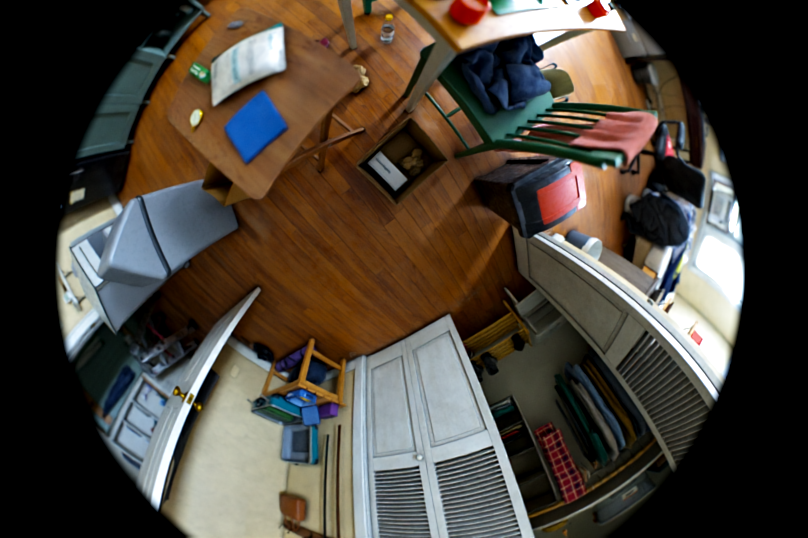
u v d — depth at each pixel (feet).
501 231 3.945
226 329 2.648
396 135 2.828
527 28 0.473
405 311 4.773
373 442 3.239
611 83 1.722
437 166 2.607
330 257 3.844
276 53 0.605
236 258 3.552
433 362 4.113
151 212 1.135
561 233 4.131
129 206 0.766
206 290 3.838
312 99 0.914
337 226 3.544
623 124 0.598
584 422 1.713
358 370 5.090
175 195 1.533
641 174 3.171
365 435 3.420
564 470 1.499
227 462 2.054
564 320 3.694
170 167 2.113
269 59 0.608
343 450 3.253
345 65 0.815
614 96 1.938
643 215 2.936
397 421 3.404
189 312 4.142
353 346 5.279
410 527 1.351
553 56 1.773
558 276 2.803
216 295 3.957
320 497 2.271
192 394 1.429
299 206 3.251
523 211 2.222
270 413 3.751
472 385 3.150
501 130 1.665
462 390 3.204
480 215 3.719
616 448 0.922
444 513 1.435
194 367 2.203
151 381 2.701
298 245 3.628
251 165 1.063
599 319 1.910
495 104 1.465
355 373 5.061
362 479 2.423
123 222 0.704
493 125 1.637
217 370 3.651
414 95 1.909
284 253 3.670
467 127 2.825
